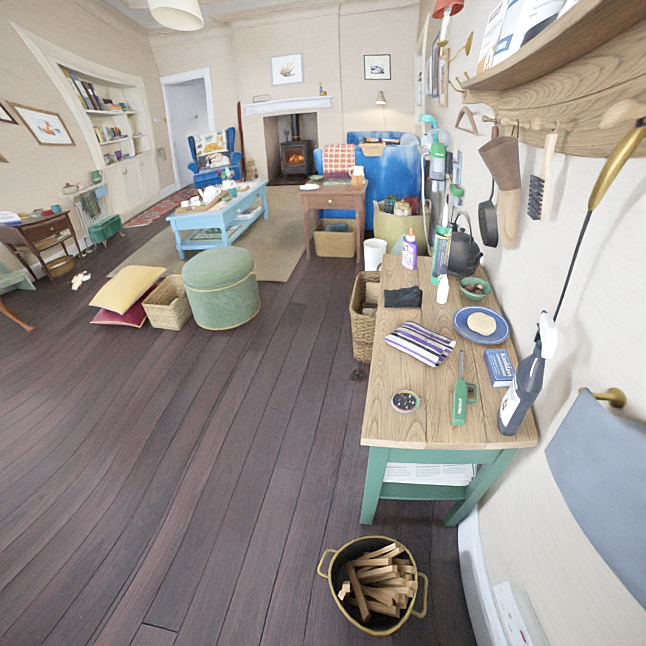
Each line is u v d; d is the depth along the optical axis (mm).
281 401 1530
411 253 1145
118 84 3776
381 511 1049
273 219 3581
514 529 599
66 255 3187
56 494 1064
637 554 301
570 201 515
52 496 1060
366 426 654
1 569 923
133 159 4262
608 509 325
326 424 1412
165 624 766
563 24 362
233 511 1058
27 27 2973
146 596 810
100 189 3513
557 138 525
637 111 328
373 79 3972
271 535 979
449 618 743
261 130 4700
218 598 794
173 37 4051
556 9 550
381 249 2332
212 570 854
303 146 4893
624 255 383
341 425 1403
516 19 561
